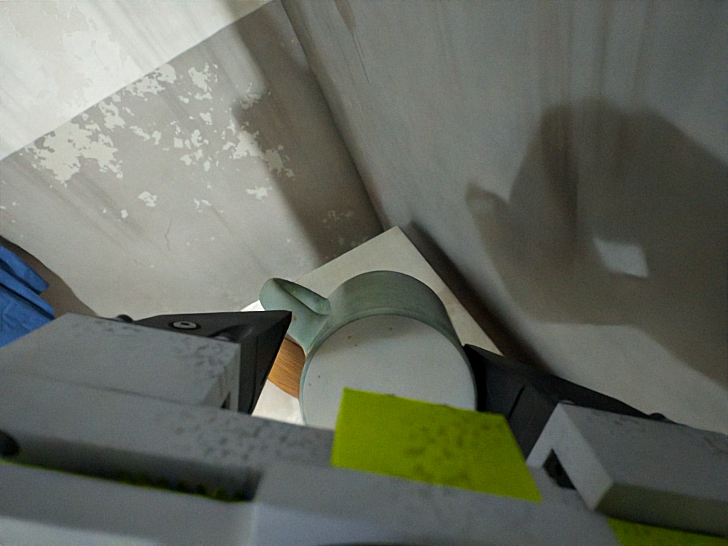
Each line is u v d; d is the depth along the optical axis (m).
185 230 0.829
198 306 0.974
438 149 0.256
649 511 0.063
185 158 0.734
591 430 0.072
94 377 0.061
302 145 0.787
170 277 0.894
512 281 0.251
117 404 0.055
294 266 0.985
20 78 0.586
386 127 0.367
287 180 0.827
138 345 0.071
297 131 0.766
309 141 0.786
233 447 0.052
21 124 0.623
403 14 0.199
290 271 0.992
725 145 0.080
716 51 0.073
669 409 0.152
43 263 0.781
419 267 0.395
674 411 0.150
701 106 0.080
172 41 0.613
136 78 0.630
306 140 0.783
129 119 0.664
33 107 0.613
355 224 0.958
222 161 0.759
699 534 0.063
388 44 0.244
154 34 0.601
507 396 0.102
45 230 0.741
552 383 0.102
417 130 0.279
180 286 0.919
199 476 0.050
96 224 0.763
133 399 0.057
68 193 0.711
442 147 0.247
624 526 0.061
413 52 0.212
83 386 0.057
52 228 0.742
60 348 0.066
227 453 0.051
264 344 0.102
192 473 0.050
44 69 0.588
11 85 0.588
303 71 0.699
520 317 0.274
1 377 0.056
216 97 0.683
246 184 0.804
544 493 0.054
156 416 0.054
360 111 0.453
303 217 0.899
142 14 0.581
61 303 0.852
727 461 0.070
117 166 0.707
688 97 0.082
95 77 0.613
